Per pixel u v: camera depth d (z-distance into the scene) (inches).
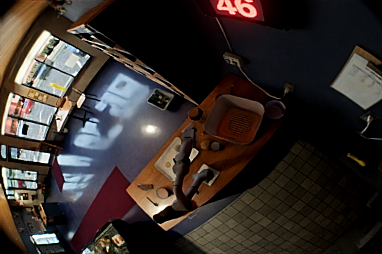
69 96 146.98
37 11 38.80
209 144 42.34
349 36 8.34
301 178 57.45
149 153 95.39
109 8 20.35
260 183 65.24
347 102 19.22
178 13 26.78
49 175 165.65
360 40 7.31
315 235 41.17
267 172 65.52
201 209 72.38
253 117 37.22
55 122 148.90
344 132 28.10
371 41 5.84
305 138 58.76
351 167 21.49
